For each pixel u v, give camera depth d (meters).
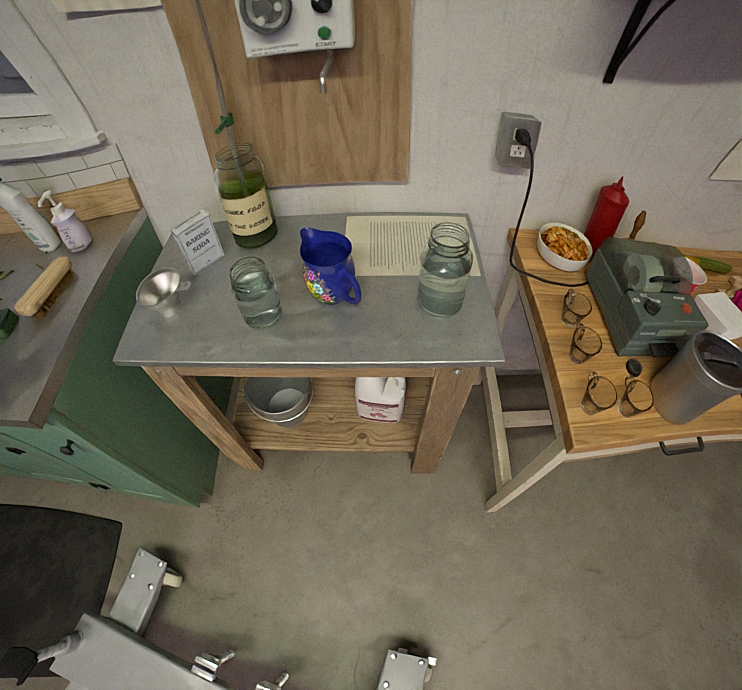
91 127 0.664
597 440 0.604
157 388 0.988
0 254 0.820
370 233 0.879
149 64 0.581
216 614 1.045
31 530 1.172
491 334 0.701
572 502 1.238
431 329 0.712
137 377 0.888
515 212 0.912
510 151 0.729
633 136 0.682
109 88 0.610
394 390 1.178
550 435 1.406
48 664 0.943
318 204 0.914
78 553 1.128
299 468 1.376
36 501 1.249
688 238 0.904
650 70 0.569
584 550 1.124
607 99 0.623
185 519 1.247
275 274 0.811
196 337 0.719
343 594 1.103
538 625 0.992
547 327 0.756
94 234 0.824
